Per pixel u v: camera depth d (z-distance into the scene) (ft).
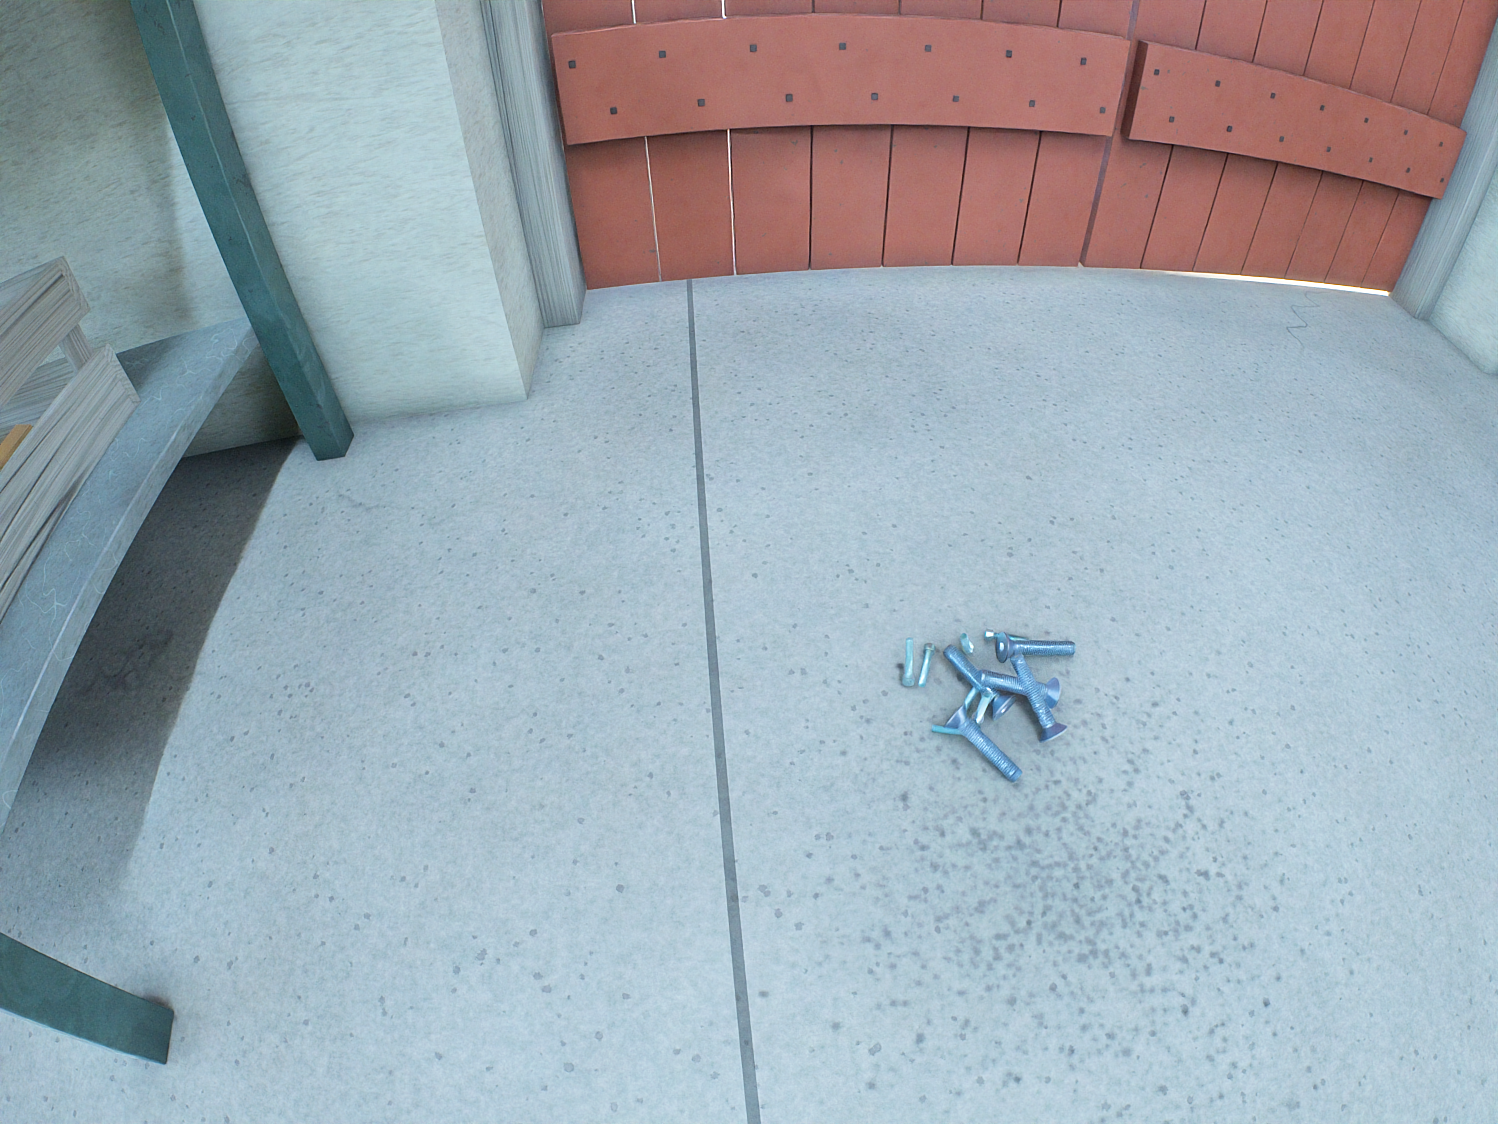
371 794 1.596
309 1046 1.195
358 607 1.982
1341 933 1.287
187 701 1.750
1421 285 3.190
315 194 1.915
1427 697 1.674
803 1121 1.159
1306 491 2.262
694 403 2.576
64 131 1.494
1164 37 2.427
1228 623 1.890
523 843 1.531
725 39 2.326
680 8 2.286
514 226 2.511
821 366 2.720
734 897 1.457
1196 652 1.829
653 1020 1.287
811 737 1.708
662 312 3.023
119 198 1.720
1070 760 1.641
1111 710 1.725
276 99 1.669
